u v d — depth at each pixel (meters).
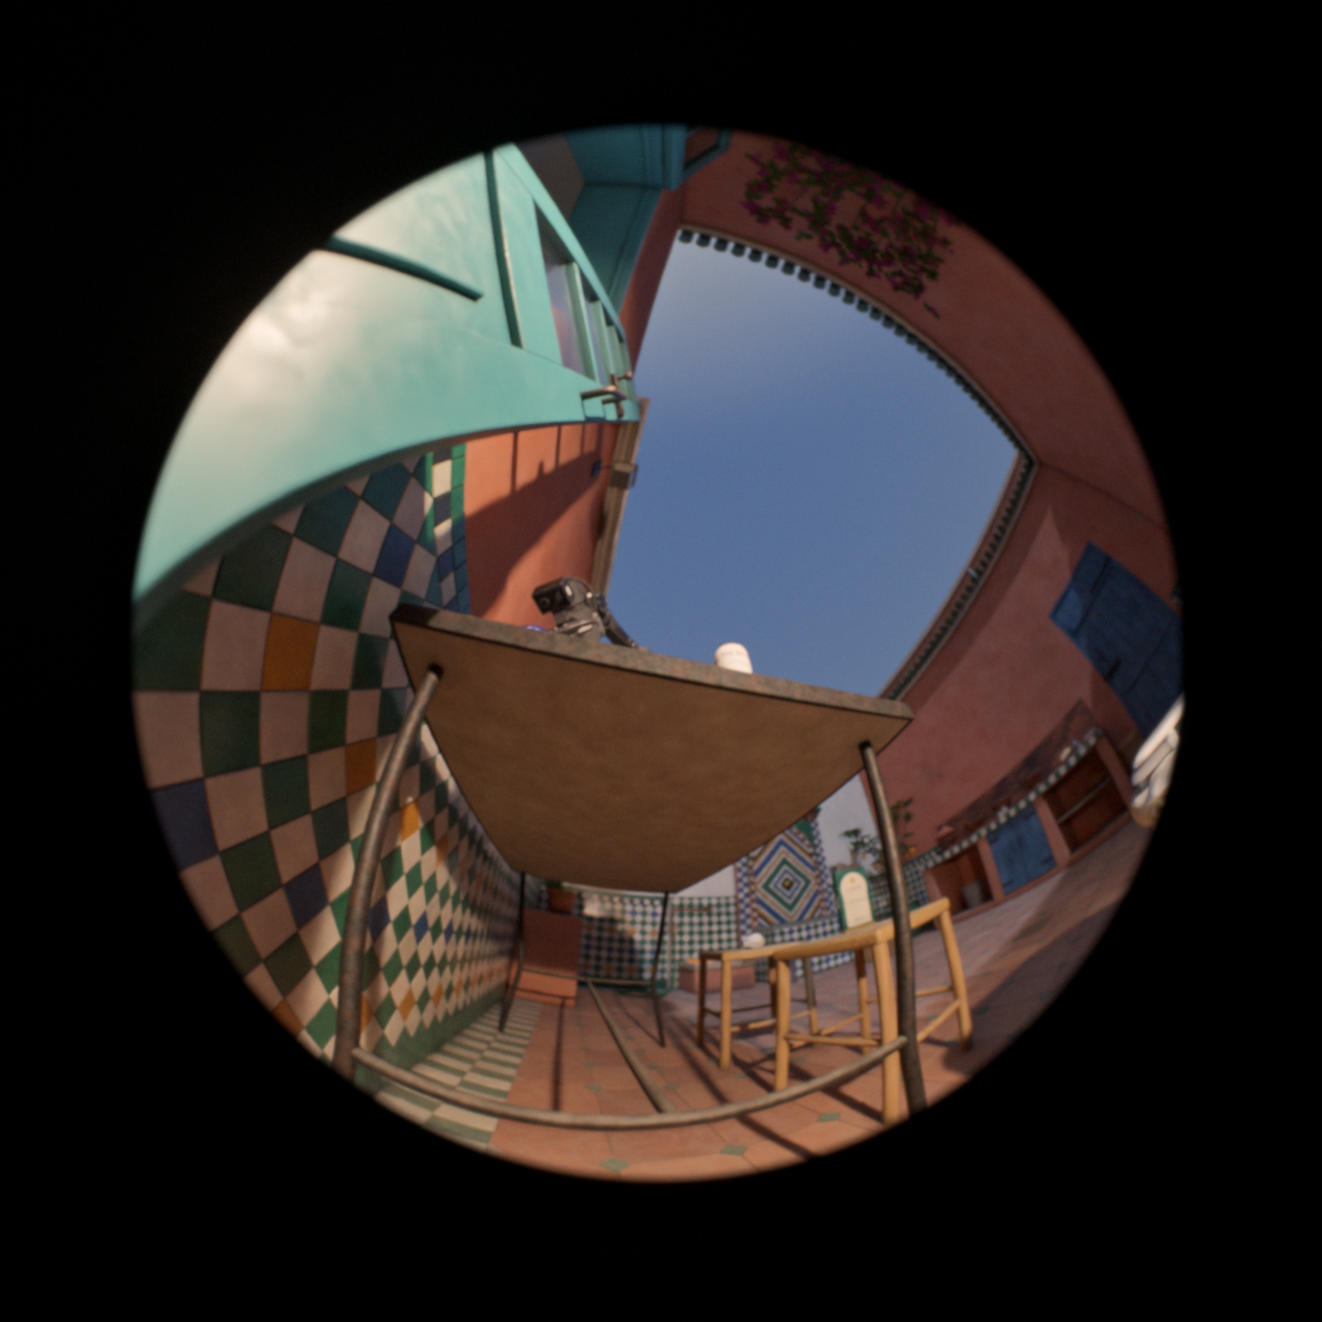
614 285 0.765
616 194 0.398
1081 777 0.989
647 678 0.342
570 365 0.352
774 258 1.056
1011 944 0.402
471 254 0.081
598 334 0.533
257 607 0.127
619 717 0.383
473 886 0.741
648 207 0.464
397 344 0.067
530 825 0.659
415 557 0.377
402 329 0.065
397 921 0.319
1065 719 1.328
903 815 2.915
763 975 1.899
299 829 0.167
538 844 0.761
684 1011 1.122
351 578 0.253
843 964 1.805
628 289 0.816
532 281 0.167
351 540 0.237
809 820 3.547
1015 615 2.115
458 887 0.623
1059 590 1.501
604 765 0.456
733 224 0.810
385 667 0.352
